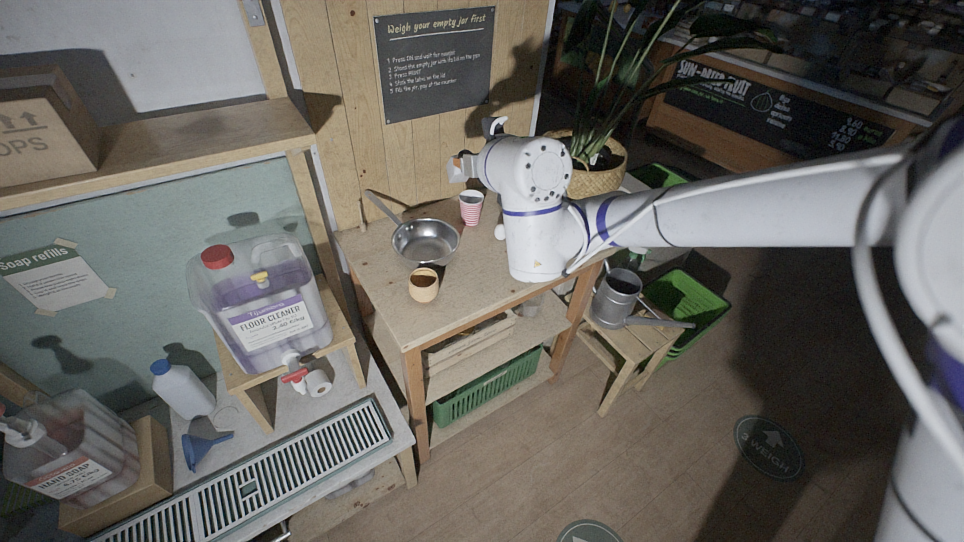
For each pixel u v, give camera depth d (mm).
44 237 845
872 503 1616
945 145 286
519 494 1556
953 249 173
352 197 1202
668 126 3492
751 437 1776
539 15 1162
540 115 3931
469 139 1306
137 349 1122
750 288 2433
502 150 644
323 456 1153
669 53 3500
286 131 791
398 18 958
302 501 1087
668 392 1906
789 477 1666
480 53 1131
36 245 847
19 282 870
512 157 605
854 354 2135
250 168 984
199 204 972
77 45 716
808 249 2734
